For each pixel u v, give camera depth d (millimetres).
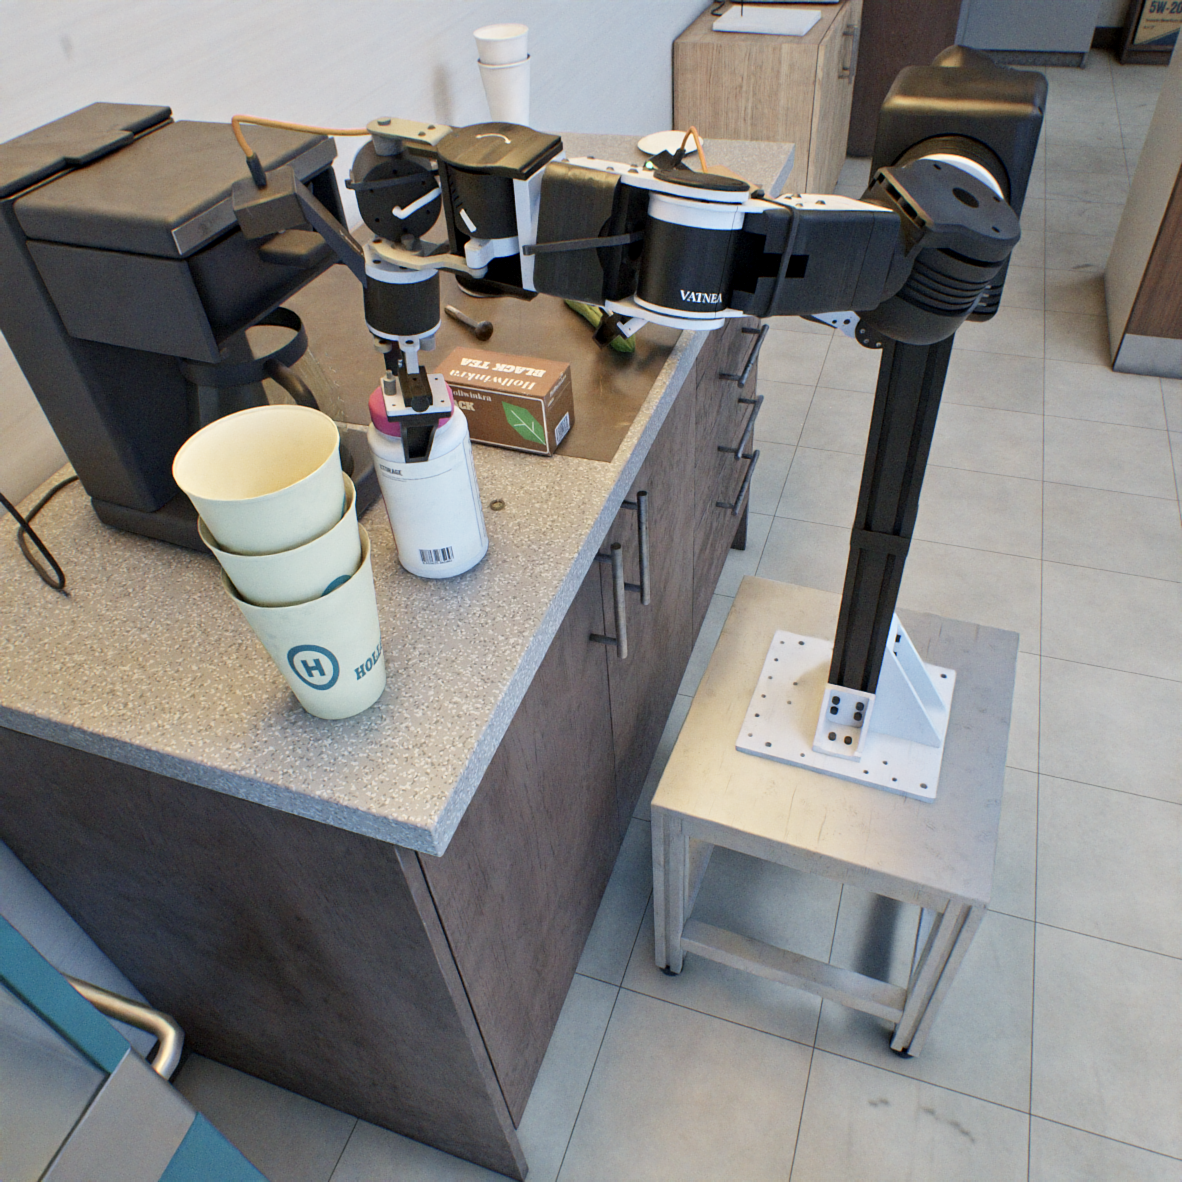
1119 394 2585
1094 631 1967
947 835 1122
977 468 2389
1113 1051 1373
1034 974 1463
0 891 1064
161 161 721
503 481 955
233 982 1112
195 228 651
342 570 649
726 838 1175
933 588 2090
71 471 1023
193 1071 1443
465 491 806
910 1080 1366
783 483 2397
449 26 1624
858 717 1200
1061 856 1604
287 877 823
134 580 883
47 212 673
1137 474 2329
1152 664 1892
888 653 1126
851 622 1129
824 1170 1290
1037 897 1554
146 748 739
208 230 662
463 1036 956
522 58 1527
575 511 912
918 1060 1385
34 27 907
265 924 929
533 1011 1179
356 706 739
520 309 1219
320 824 724
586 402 1049
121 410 824
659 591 1418
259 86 1216
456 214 604
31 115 923
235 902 915
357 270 664
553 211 562
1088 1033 1394
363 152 632
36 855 1038
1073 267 3138
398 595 843
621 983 1500
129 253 671
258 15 1189
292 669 694
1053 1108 1325
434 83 1614
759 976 1492
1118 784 1698
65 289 720
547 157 576
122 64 1012
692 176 549
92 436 839
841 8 2986
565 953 1282
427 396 674
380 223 637
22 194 695
